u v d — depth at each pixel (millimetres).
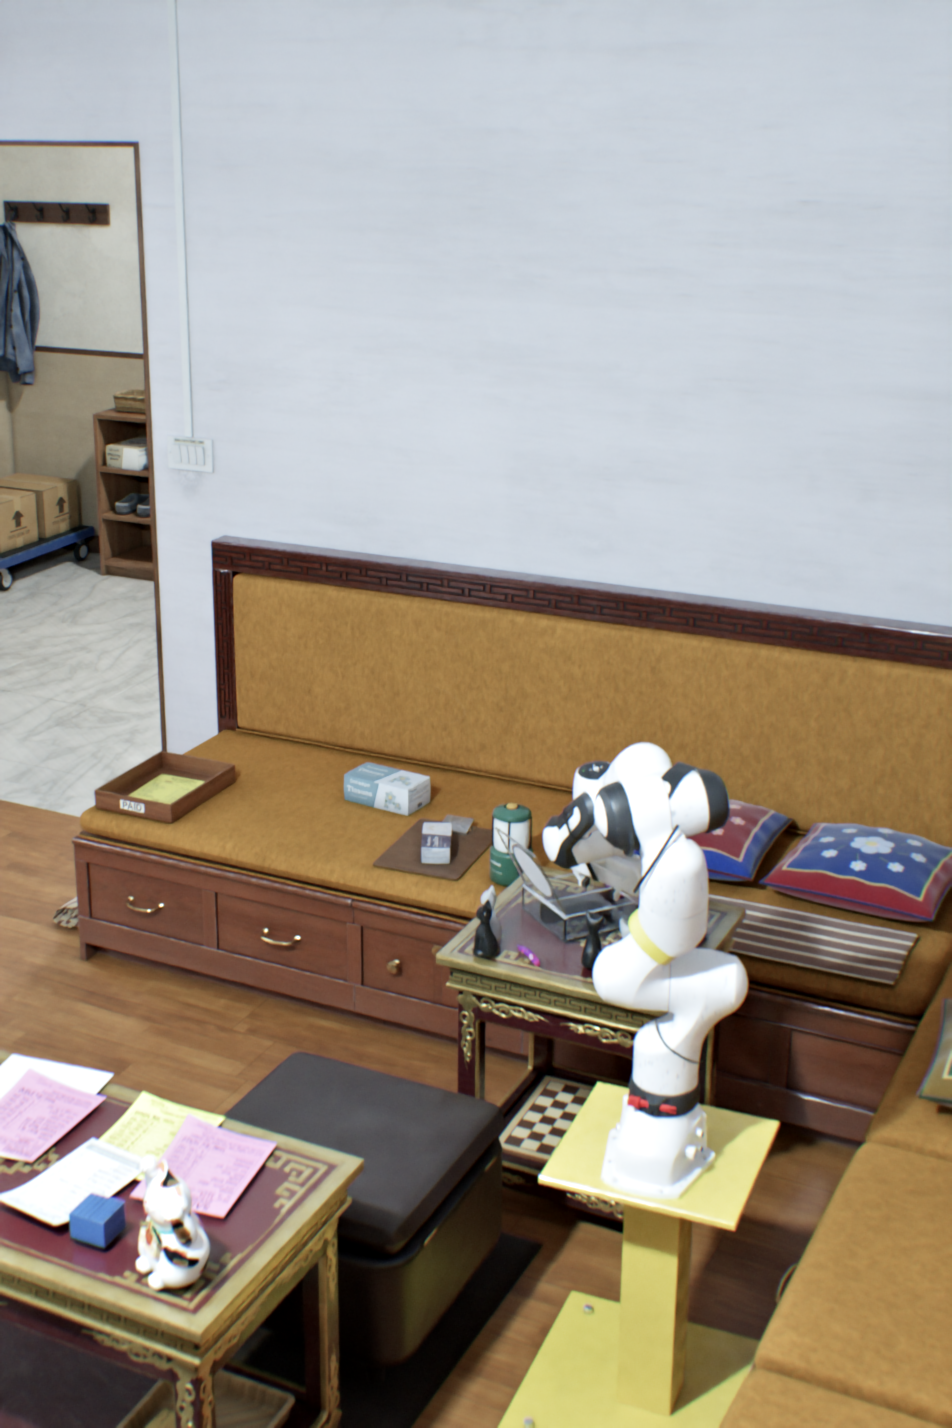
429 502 5096
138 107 5190
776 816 4639
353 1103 3582
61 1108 3237
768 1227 3889
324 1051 4604
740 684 4682
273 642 5348
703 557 4754
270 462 5311
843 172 4318
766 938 4171
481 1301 3657
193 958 4893
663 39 4432
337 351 5102
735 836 4473
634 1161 3116
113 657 7679
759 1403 2745
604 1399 3380
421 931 4509
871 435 4459
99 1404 3233
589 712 4912
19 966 5060
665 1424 3316
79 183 8758
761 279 4481
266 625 5343
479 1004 3815
